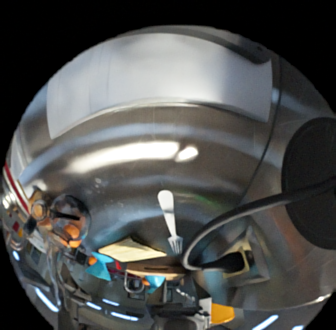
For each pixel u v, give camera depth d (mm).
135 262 377
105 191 110
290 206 51
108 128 62
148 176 100
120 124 62
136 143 76
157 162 90
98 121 54
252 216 102
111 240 214
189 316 88
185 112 60
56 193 101
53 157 60
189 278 374
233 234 138
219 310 277
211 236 201
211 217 153
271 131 60
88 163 81
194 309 94
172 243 206
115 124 61
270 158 72
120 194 115
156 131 70
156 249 236
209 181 107
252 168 94
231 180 106
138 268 364
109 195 115
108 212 138
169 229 173
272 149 67
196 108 58
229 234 149
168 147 81
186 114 61
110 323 971
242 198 124
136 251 238
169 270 379
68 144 59
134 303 3763
